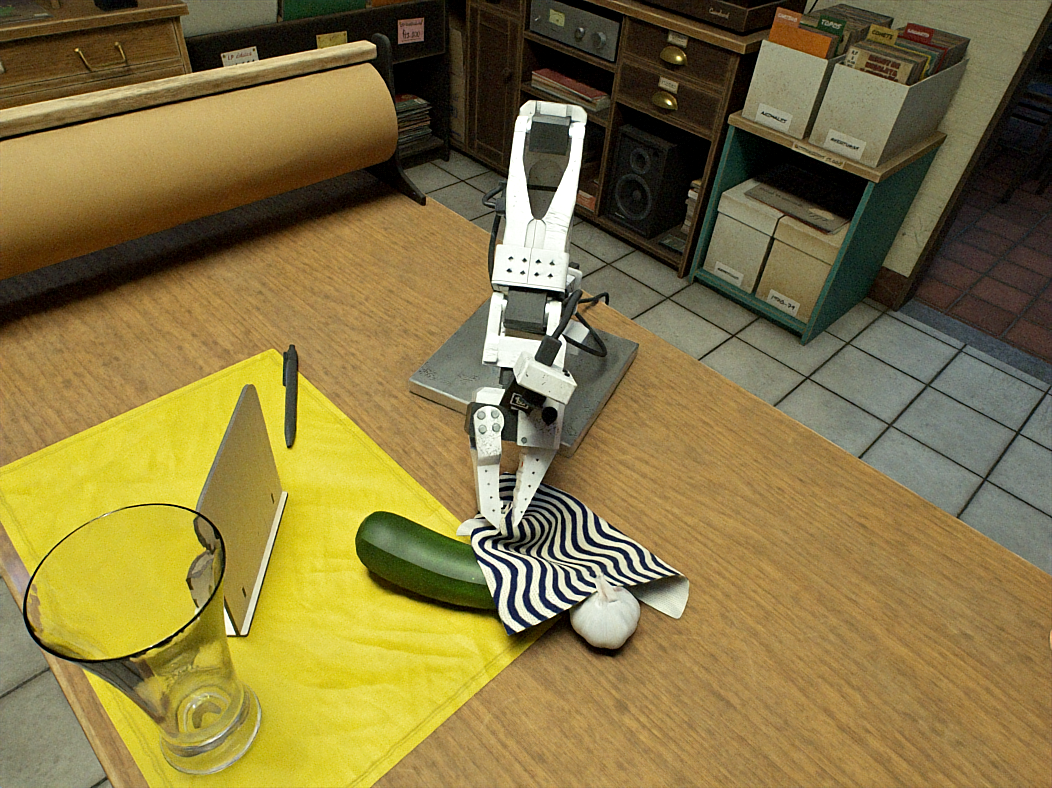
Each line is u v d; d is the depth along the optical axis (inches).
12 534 21.39
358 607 20.48
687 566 22.41
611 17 95.47
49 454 23.74
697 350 91.96
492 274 22.28
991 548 23.85
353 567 21.44
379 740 17.85
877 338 96.93
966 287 108.51
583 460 25.40
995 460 81.10
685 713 18.97
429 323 30.58
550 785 17.41
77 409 25.37
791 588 22.10
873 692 19.80
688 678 19.69
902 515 24.63
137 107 27.98
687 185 106.29
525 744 18.07
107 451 24.02
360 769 17.32
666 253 104.47
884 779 18.10
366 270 33.18
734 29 82.91
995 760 18.67
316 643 19.59
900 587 22.43
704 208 97.36
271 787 16.88
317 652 19.41
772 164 100.95
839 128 79.17
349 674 19.03
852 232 82.73
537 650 19.96
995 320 102.40
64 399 25.68
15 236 25.53
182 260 32.65
